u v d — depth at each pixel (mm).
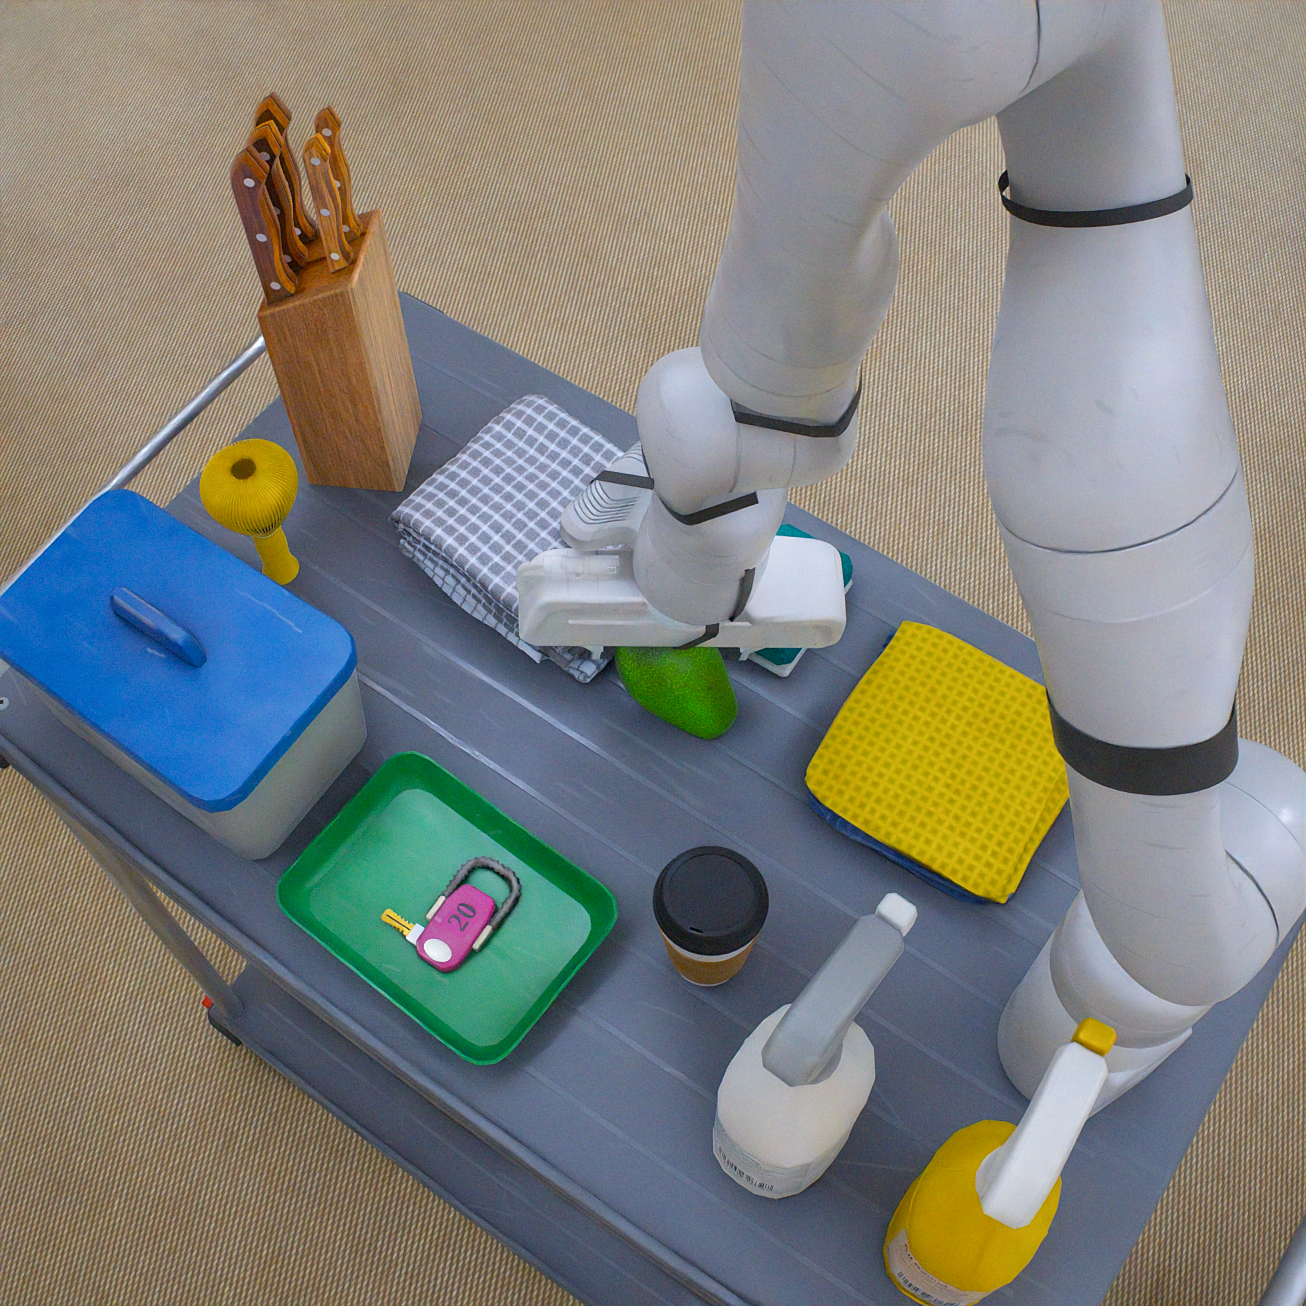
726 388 630
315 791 1005
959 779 961
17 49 2800
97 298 2419
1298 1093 1726
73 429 2277
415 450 1147
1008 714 981
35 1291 1634
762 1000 929
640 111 2612
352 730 1028
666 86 2647
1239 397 2267
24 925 1868
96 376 2330
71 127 2655
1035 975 821
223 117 2644
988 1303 832
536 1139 888
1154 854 590
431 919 947
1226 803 627
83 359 2350
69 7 2864
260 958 929
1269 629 2055
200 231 2489
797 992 931
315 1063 1608
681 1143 885
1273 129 2597
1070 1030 782
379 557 1098
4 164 2612
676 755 1014
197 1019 1806
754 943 947
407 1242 1670
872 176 438
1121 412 473
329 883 968
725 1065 909
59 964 1842
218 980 1549
